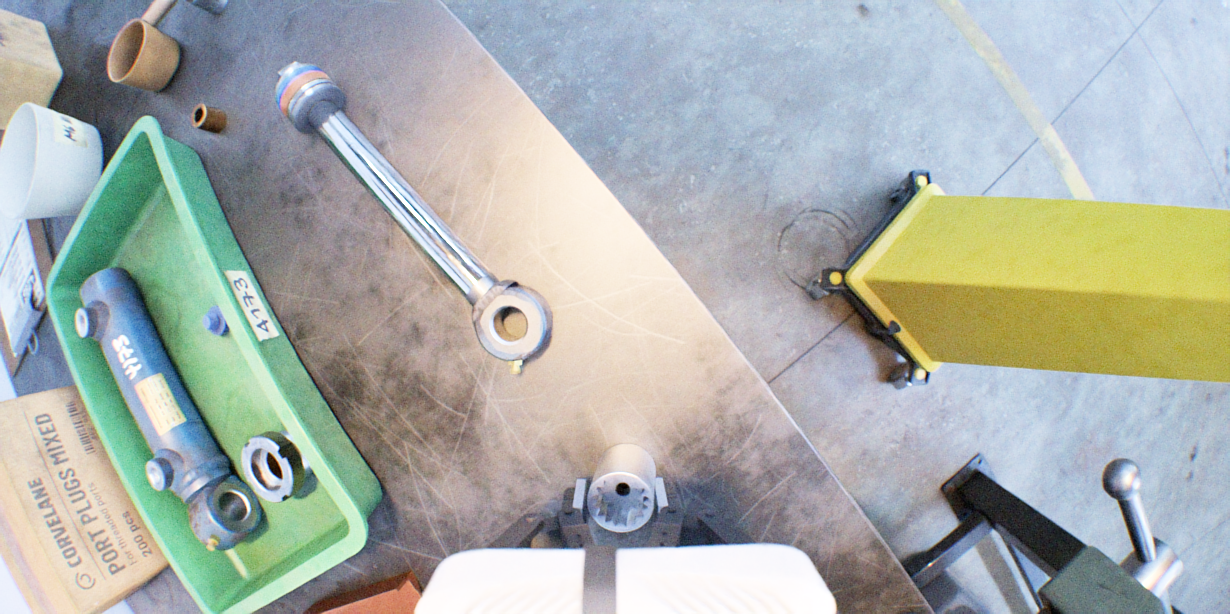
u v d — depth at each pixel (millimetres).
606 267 287
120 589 293
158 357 309
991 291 596
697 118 1138
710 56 1122
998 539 1111
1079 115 995
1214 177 921
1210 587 987
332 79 300
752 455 285
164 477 270
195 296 324
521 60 1177
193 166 301
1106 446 1047
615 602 87
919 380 1032
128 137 267
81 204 327
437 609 87
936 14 1035
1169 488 1013
